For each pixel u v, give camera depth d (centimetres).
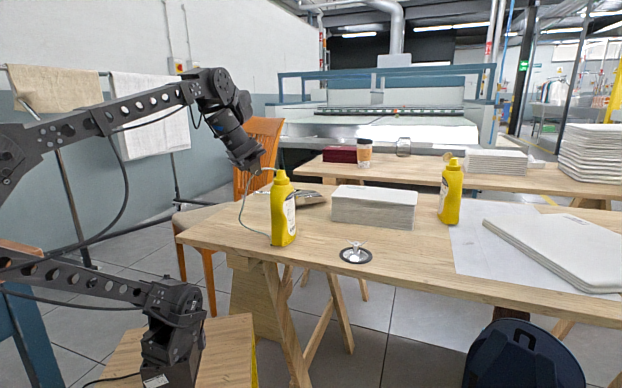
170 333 60.2
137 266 205.9
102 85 237.2
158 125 240.6
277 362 129.6
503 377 100.7
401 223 83.3
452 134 334.5
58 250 200.3
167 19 286.6
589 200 156.8
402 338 141.4
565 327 133.5
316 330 109.2
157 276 193.9
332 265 66.1
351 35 1089.8
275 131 164.8
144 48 269.1
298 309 161.8
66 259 188.3
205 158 358.0
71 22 213.1
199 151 347.3
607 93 1137.4
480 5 787.7
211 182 372.2
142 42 266.7
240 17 398.7
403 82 564.4
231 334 69.3
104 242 241.5
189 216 167.4
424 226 85.0
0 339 55.8
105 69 238.3
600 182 122.3
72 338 144.3
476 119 365.7
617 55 1140.4
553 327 146.7
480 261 66.7
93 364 129.9
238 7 392.8
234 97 63.6
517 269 63.4
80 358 133.0
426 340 140.0
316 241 77.1
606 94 1143.2
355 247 67.8
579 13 858.1
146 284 49.5
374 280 63.3
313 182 403.4
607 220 87.2
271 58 486.1
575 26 1131.0
